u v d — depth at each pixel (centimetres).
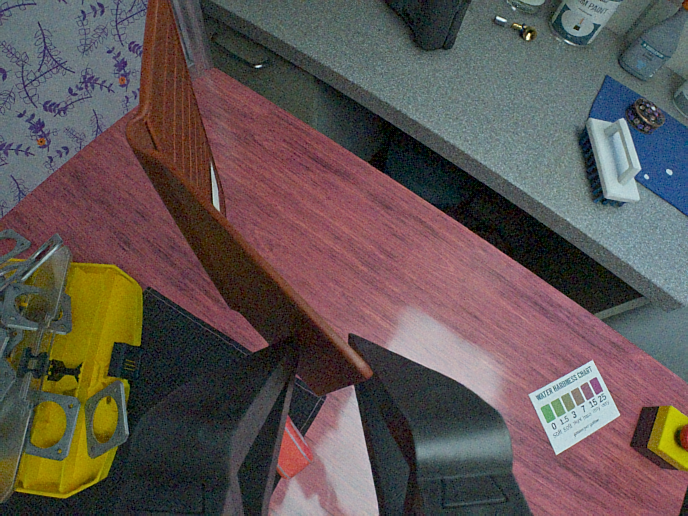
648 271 53.8
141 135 11.2
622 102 68.9
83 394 42.4
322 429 46.0
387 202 60.2
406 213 59.8
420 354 51.2
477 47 69.6
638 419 50.7
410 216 59.7
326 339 9.1
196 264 52.5
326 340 9.2
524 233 154.0
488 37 71.4
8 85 41.9
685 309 58.1
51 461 39.8
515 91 65.8
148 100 10.9
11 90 42.6
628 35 79.5
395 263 56.1
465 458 6.5
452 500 6.1
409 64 65.1
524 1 74.5
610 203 57.7
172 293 50.4
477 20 73.4
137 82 59.6
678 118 70.2
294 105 84.0
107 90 55.5
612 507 45.4
